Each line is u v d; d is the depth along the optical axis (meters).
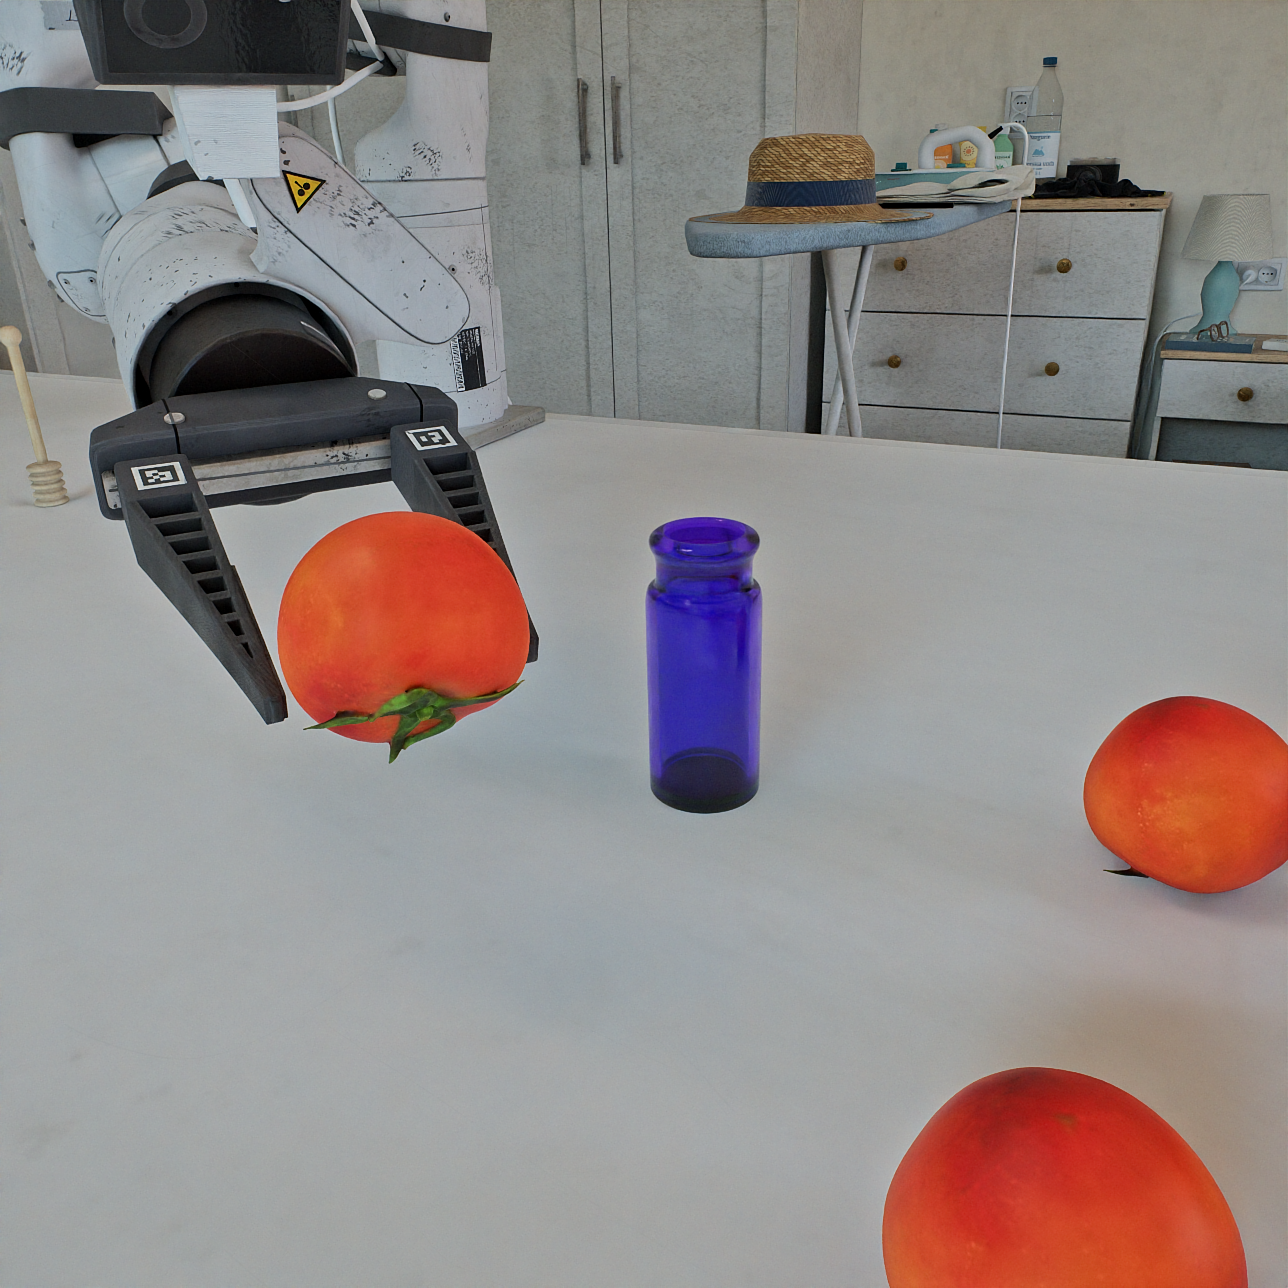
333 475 0.348
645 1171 0.234
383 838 0.352
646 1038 0.269
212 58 0.301
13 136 0.446
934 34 3.004
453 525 0.256
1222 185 2.864
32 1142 0.245
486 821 0.359
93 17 0.280
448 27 0.735
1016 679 0.446
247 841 0.352
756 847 0.342
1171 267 2.977
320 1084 0.258
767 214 1.547
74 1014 0.282
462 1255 0.217
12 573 0.595
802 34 2.634
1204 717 0.304
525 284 3.119
